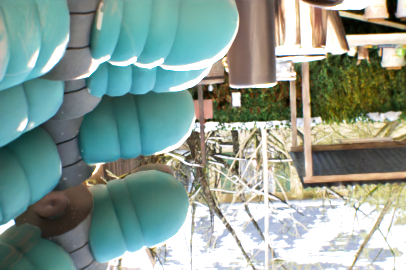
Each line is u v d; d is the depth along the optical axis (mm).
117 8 71
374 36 7082
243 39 517
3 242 110
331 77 7962
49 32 66
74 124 105
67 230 110
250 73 519
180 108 111
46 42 66
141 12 72
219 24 76
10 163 98
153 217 116
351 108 8091
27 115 86
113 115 108
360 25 8004
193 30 75
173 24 74
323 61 8000
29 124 89
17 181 99
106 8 71
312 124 8091
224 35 78
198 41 76
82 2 69
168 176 121
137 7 72
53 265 109
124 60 76
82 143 107
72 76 74
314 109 8045
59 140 105
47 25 65
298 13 680
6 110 82
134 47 74
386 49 7483
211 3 76
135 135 109
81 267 116
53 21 66
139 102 109
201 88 7671
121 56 75
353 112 8075
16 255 107
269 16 520
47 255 109
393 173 6539
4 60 62
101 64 92
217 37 77
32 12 63
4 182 97
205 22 75
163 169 124
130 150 111
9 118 83
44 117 90
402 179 6572
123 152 111
